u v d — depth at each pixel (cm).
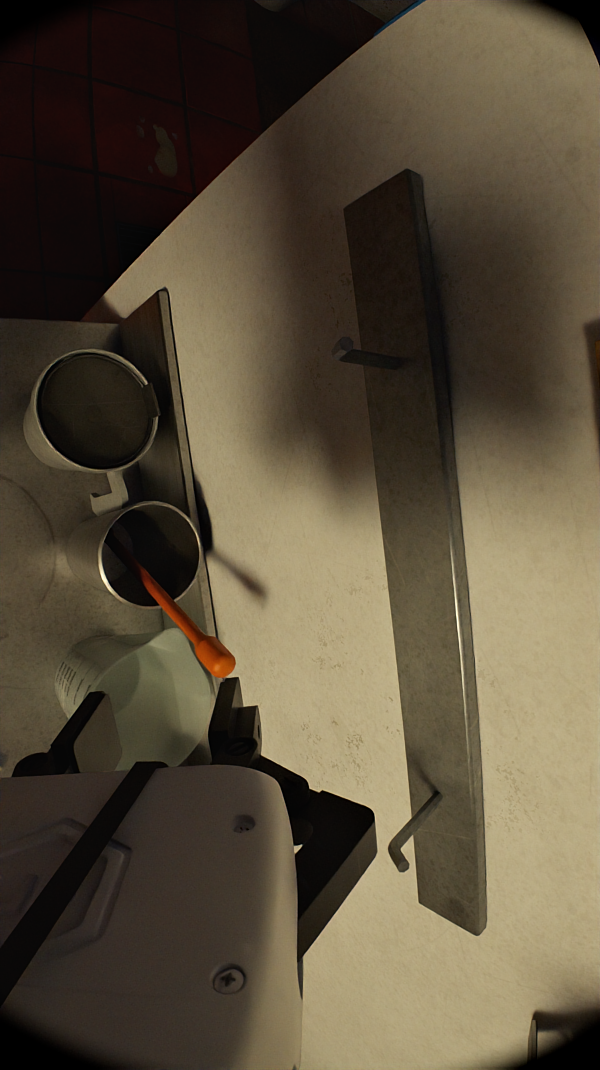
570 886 25.3
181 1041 6.1
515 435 24.4
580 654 23.6
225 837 10.2
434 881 31.2
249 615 45.5
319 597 37.7
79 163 130.5
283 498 39.0
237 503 44.1
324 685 38.9
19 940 7.2
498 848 28.7
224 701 18.0
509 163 21.9
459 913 30.0
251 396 40.0
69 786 12.1
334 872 11.4
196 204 41.7
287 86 180.1
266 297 36.7
